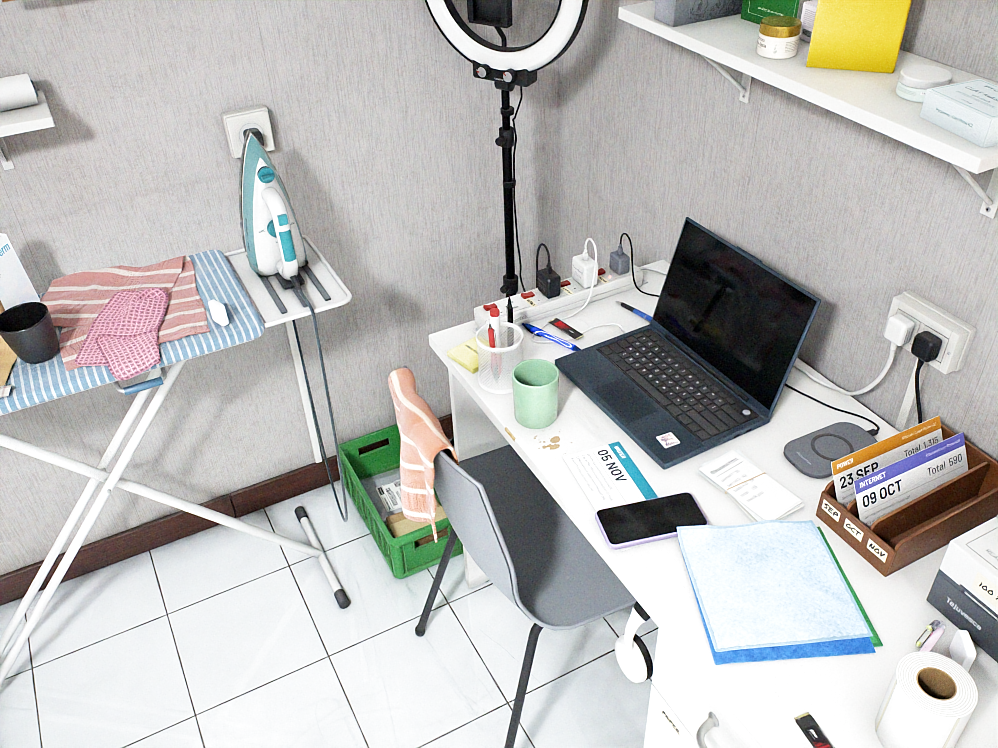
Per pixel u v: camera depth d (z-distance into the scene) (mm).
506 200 1933
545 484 1389
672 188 1840
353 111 1915
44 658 2032
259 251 1716
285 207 1627
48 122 1510
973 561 1074
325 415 2328
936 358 1323
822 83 1159
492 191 2197
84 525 1803
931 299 1342
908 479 1260
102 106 1676
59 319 1631
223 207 1893
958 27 1168
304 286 1735
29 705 1938
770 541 1255
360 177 2007
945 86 1045
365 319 2224
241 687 1955
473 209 2199
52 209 1732
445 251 2227
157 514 2244
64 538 1879
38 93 1599
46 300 1689
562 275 2412
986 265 1241
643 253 2016
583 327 1697
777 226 1593
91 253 1814
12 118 1506
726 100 1610
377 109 1938
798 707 1059
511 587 1417
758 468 1366
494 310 1503
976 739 1021
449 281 2284
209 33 1695
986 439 1333
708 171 1718
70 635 2079
